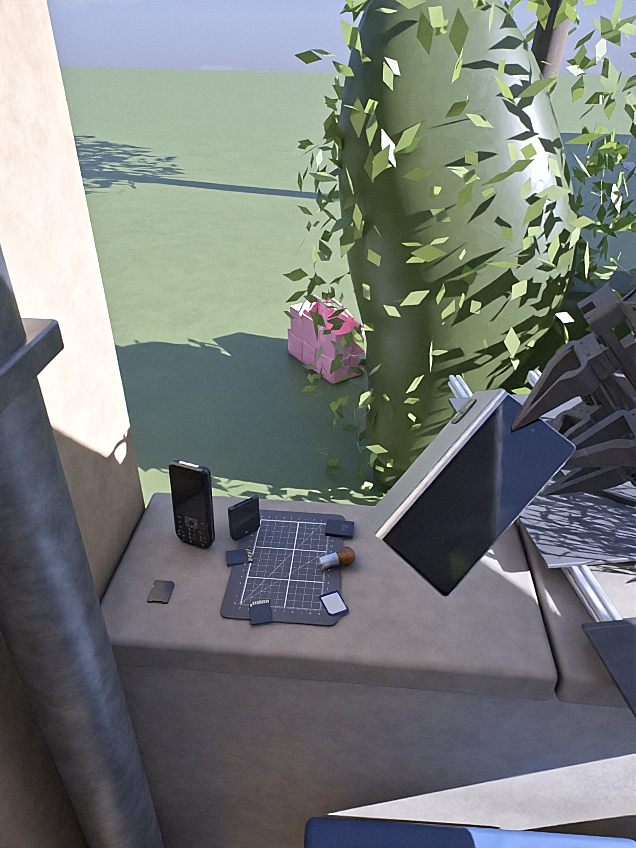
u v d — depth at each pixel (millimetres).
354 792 834
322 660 647
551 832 843
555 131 1638
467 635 669
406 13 1553
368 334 1964
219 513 829
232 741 792
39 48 532
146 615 688
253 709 749
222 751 807
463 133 1578
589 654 651
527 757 752
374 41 1588
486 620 686
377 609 697
